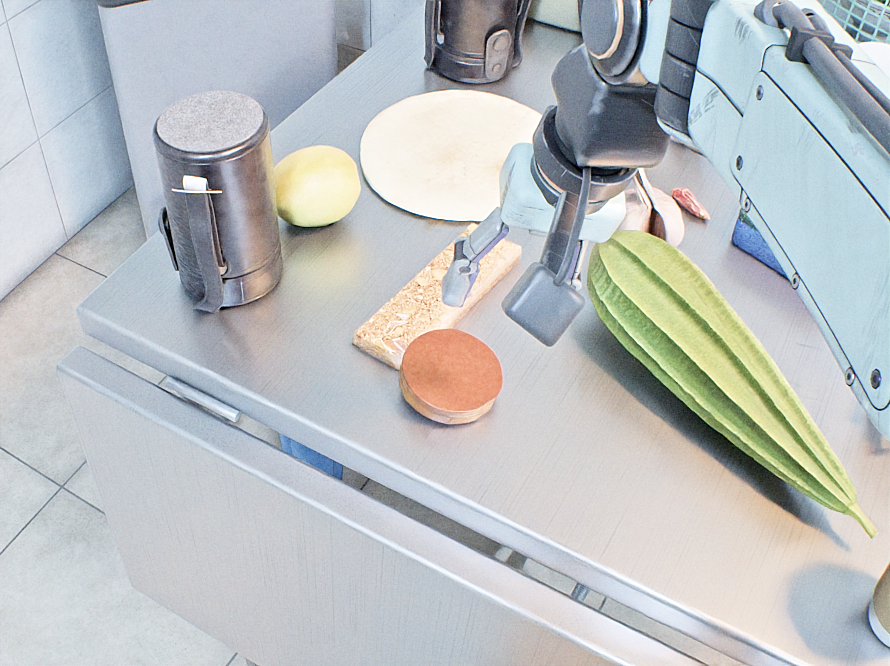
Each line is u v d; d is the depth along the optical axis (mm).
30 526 1456
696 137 275
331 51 1443
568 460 581
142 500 763
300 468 625
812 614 504
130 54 1349
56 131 1707
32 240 1781
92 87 1735
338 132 800
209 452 640
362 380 628
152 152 1494
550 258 372
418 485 582
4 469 1527
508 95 829
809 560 526
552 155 387
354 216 730
